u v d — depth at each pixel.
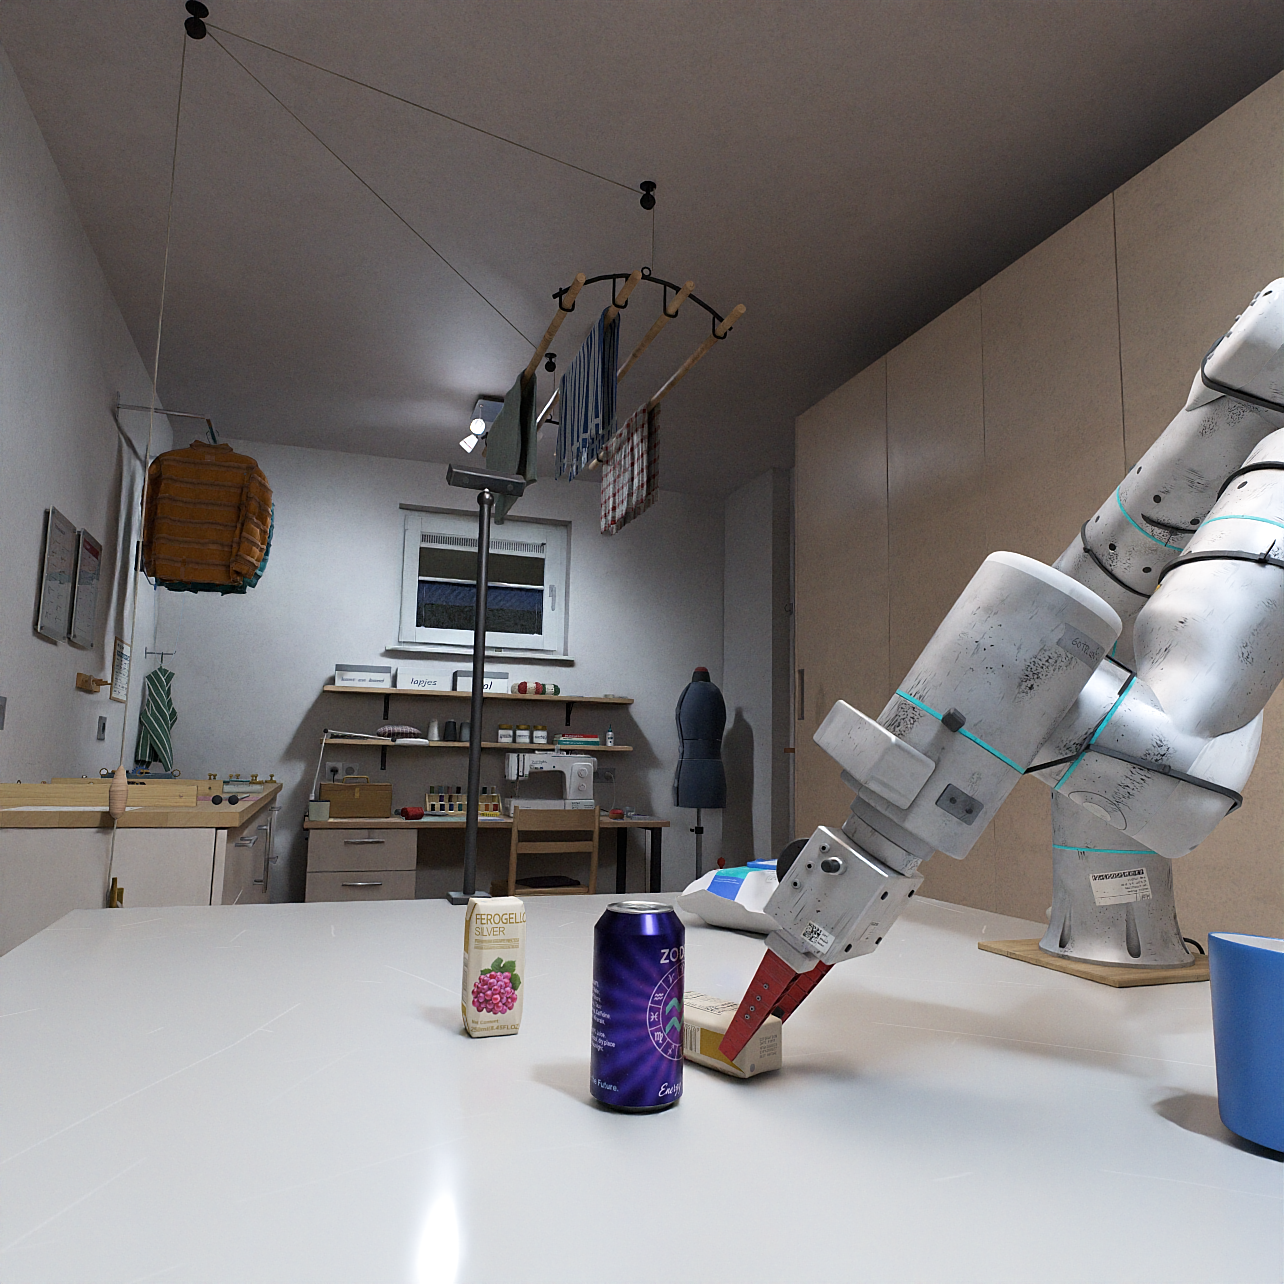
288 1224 0.434
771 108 2.204
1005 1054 0.718
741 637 5.062
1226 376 0.793
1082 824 1.062
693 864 5.092
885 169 2.419
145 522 3.437
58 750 2.842
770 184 2.491
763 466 4.822
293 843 4.450
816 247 2.787
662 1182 0.486
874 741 0.602
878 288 3.018
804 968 0.605
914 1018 0.817
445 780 4.712
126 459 3.514
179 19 1.973
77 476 2.863
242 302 3.193
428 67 2.095
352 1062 0.669
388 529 4.756
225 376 3.817
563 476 5.056
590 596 5.068
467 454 4.725
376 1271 0.396
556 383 3.821
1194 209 1.903
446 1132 0.546
